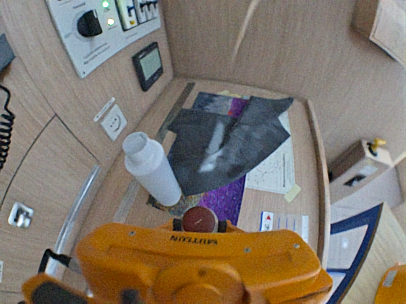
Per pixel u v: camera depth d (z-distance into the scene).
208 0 0.292
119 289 0.066
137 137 0.156
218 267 0.073
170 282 0.073
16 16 0.050
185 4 0.315
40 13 0.082
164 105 0.448
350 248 0.699
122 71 0.297
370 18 0.101
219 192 0.289
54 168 0.189
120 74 0.294
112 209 0.280
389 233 0.149
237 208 0.268
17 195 0.120
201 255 0.099
